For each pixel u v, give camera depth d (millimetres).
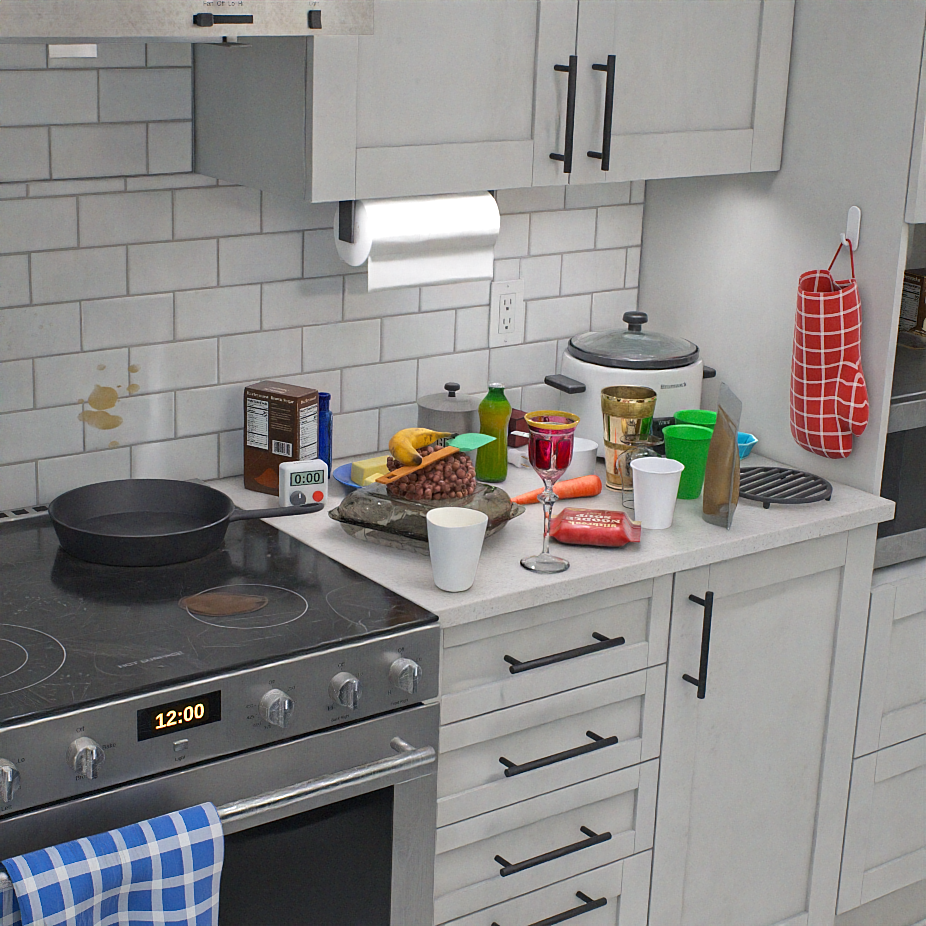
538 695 2512
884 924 3298
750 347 3050
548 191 3069
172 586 2364
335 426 2928
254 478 2762
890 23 2712
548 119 2615
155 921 2039
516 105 2583
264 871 2680
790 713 2877
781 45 2860
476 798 2491
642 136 2733
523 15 2549
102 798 2047
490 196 2728
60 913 1950
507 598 2387
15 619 2235
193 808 2064
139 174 2604
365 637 2234
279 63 2420
